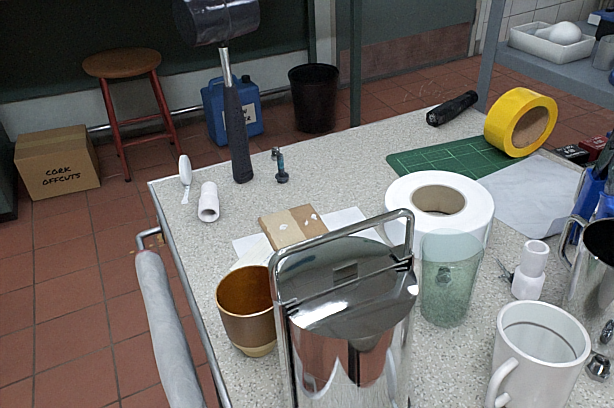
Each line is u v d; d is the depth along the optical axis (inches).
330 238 16.18
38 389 58.02
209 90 95.89
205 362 59.22
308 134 103.14
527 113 37.73
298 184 35.73
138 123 104.05
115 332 63.58
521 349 22.77
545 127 36.70
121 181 91.63
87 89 97.15
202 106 102.35
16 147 86.44
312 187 35.34
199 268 29.13
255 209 33.52
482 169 35.98
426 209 32.12
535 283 25.24
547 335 21.84
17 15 86.51
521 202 32.78
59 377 59.02
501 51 42.56
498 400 20.60
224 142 99.95
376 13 114.89
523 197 33.19
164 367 25.57
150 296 29.20
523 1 131.04
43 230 81.05
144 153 99.55
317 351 16.52
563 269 27.89
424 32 122.98
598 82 36.47
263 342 22.65
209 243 30.89
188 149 100.18
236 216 32.99
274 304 17.01
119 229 80.25
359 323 16.14
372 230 31.13
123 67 82.25
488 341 24.22
